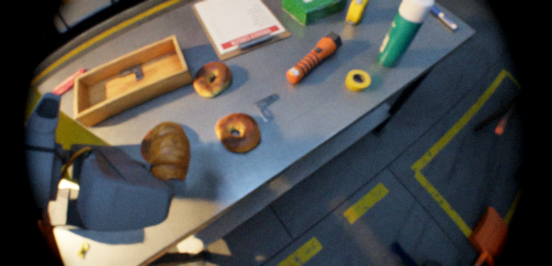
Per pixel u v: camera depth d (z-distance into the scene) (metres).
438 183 1.242
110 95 0.558
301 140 0.502
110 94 0.560
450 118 1.441
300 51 0.628
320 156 1.098
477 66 1.670
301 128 0.516
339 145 1.123
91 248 0.398
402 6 0.461
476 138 1.369
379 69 0.595
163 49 0.605
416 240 1.107
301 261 1.082
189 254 0.905
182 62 0.547
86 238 0.407
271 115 0.533
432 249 1.081
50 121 0.192
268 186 1.035
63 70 0.628
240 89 0.570
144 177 0.225
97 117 0.514
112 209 0.173
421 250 1.083
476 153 1.320
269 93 0.563
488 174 1.253
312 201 1.216
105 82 0.580
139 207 0.187
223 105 0.548
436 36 0.662
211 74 0.570
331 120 0.524
